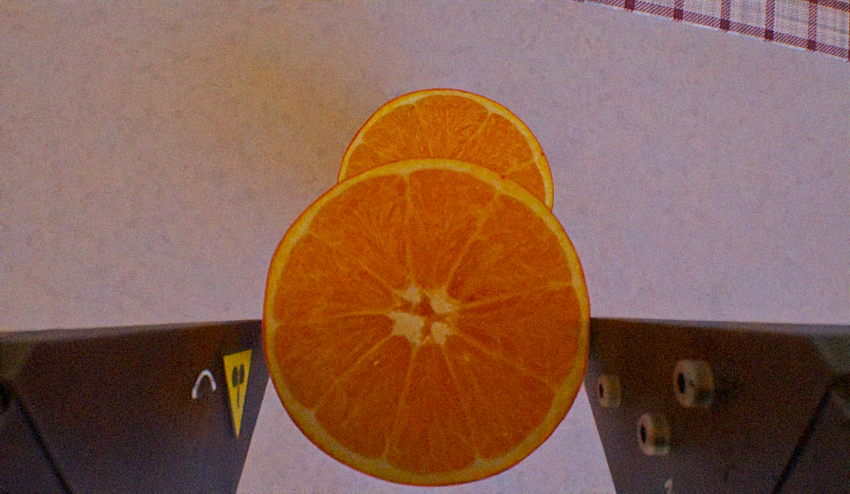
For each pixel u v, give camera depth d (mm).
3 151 215
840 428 55
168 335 90
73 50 220
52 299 216
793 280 262
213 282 225
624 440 116
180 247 223
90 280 218
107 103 221
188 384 97
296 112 232
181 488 94
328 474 229
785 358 64
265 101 230
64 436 63
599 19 252
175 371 92
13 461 55
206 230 225
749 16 261
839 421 55
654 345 100
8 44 216
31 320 215
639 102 254
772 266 261
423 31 240
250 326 131
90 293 218
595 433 246
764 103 263
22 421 57
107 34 222
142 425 81
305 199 231
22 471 56
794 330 69
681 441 90
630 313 250
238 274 226
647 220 252
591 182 249
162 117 224
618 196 251
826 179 266
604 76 252
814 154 266
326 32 234
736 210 259
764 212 261
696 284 255
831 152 267
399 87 238
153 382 85
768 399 67
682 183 255
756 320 258
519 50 246
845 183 268
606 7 252
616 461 121
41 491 59
